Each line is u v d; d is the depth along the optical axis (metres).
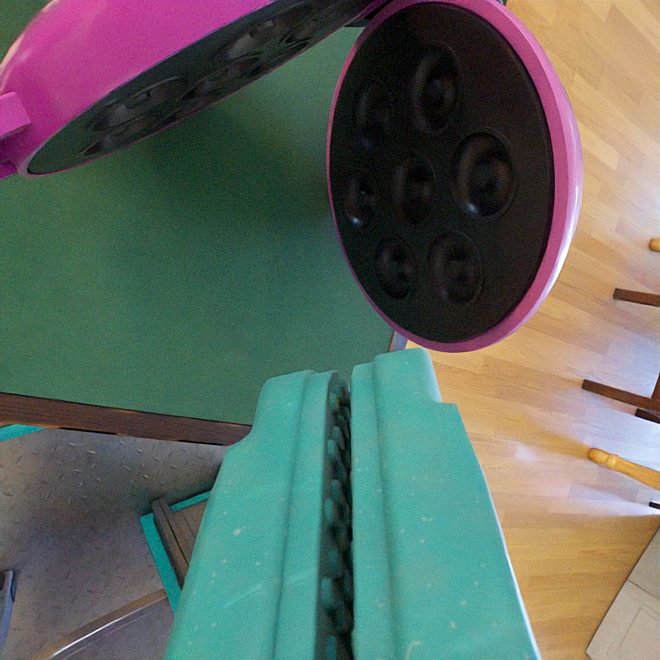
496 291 0.311
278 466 0.055
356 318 0.498
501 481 1.798
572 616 2.190
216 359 0.431
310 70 0.434
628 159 1.895
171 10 0.170
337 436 0.063
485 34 0.272
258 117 0.418
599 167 1.812
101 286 0.377
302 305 0.465
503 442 1.770
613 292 1.975
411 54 0.323
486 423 1.709
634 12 1.768
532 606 2.025
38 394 0.366
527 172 0.271
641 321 2.115
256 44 0.249
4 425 0.883
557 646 2.158
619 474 2.216
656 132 1.959
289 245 0.449
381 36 0.343
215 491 0.055
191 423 0.428
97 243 0.371
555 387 1.876
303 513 0.050
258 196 0.428
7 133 0.195
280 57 0.353
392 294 0.410
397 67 0.337
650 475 1.850
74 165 0.315
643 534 2.410
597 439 2.079
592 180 1.802
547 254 0.276
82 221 0.364
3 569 0.898
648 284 2.099
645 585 2.334
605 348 2.006
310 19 0.252
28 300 0.354
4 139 0.217
